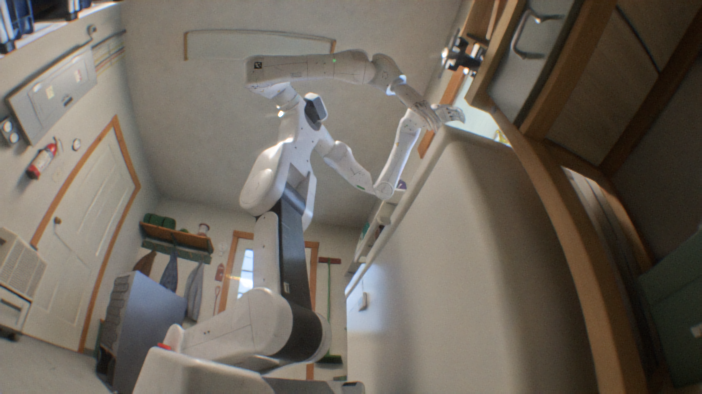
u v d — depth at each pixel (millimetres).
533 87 347
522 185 472
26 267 585
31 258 634
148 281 1232
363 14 1653
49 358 532
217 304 2495
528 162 384
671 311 116
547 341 244
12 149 601
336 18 1679
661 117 300
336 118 2380
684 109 220
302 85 2120
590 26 214
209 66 1898
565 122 396
